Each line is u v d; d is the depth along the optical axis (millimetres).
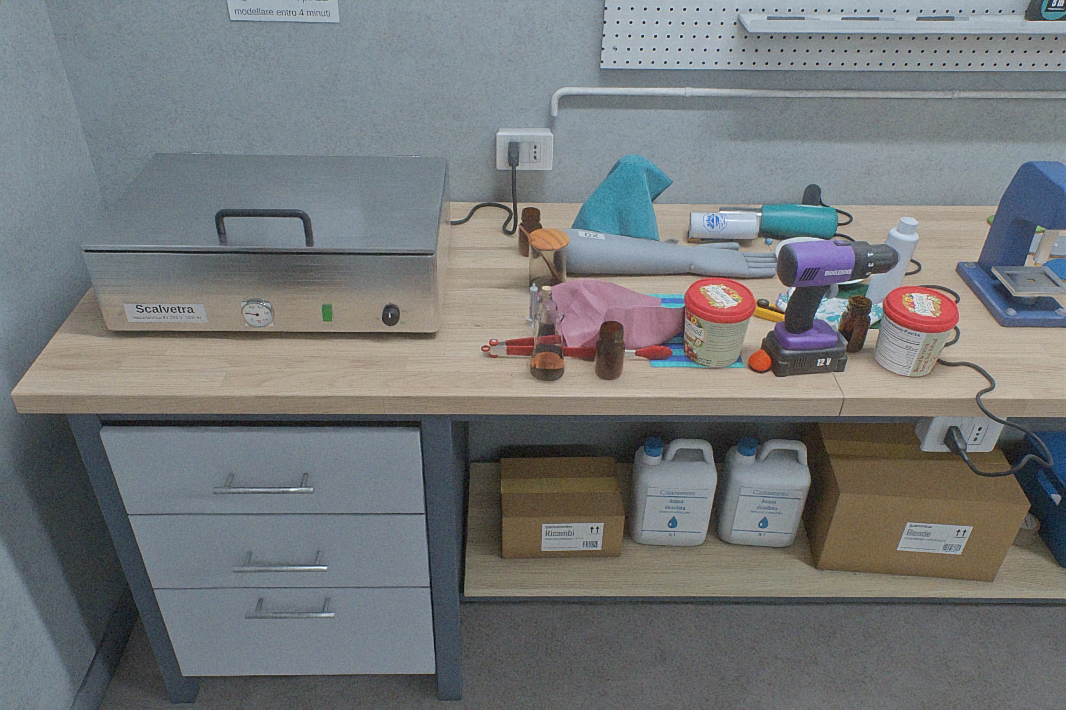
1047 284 1565
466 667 2007
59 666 1759
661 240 1805
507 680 1982
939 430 1448
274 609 1723
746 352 1485
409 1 1699
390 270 1414
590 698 1950
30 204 1639
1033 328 1562
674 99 1820
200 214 1475
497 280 1662
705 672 2009
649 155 1891
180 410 1383
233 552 1626
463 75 1784
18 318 1600
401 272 1416
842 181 1935
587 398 1383
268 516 1573
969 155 1906
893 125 1863
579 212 1719
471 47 1751
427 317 1468
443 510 1594
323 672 1844
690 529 2059
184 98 1802
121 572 2033
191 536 1599
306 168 1635
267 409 1385
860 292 1649
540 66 1776
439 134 1855
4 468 1559
